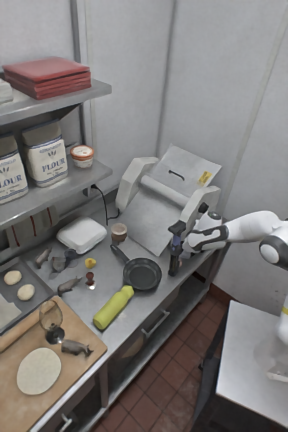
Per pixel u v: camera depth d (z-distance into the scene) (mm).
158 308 1429
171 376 2008
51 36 1172
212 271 2169
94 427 1769
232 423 1555
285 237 951
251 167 1716
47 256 1547
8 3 1014
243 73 1511
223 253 2189
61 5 1145
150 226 1706
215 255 2064
